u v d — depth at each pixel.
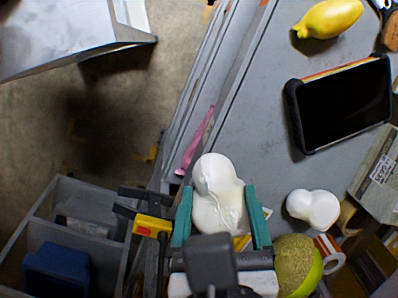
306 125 0.399
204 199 0.281
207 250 0.104
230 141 0.437
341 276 1.371
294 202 0.466
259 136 0.439
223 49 0.689
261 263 0.175
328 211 0.440
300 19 0.352
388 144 0.426
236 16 0.649
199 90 0.738
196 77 1.057
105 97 1.245
